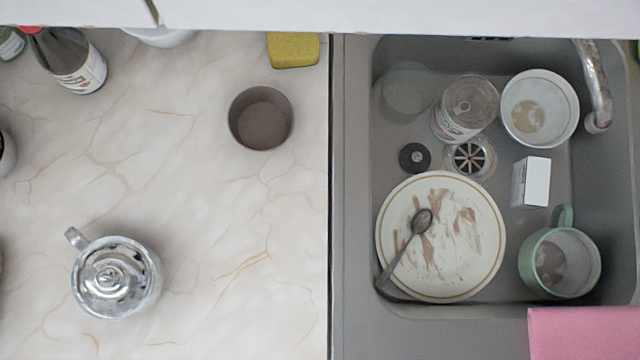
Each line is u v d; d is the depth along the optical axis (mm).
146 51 854
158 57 853
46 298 804
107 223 820
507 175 1021
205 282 815
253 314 813
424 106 1030
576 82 1005
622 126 890
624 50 889
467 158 1021
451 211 1003
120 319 729
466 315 862
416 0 344
